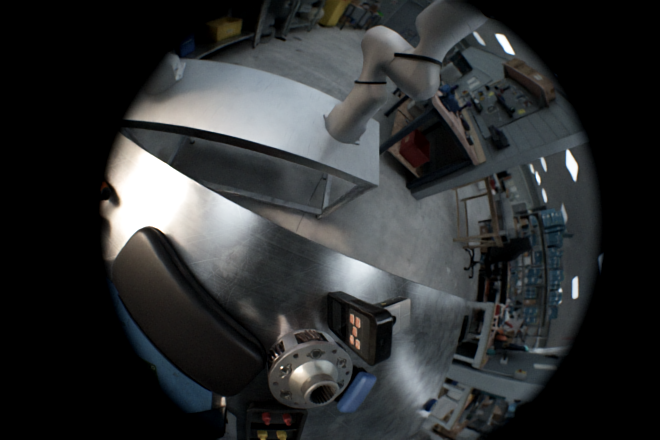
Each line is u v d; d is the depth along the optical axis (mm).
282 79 435
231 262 161
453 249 2315
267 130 388
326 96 536
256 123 371
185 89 224
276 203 887
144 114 141
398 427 229
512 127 819
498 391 491
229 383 88
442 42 158
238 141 356
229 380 89
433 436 222
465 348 1540
